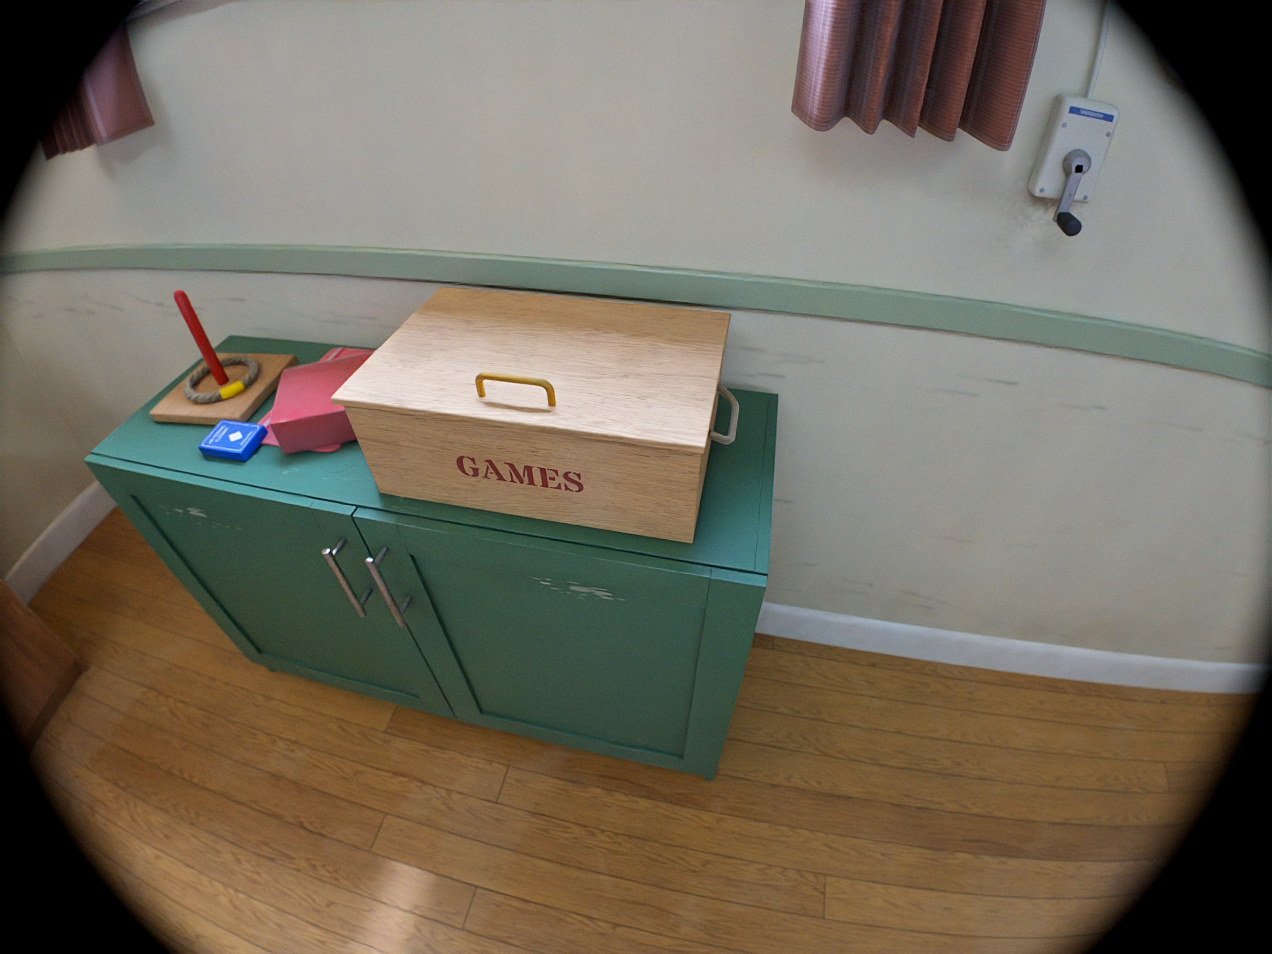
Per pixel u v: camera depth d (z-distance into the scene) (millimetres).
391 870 1120
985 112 596
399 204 949
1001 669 1427
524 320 844
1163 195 677
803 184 798
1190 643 1237
